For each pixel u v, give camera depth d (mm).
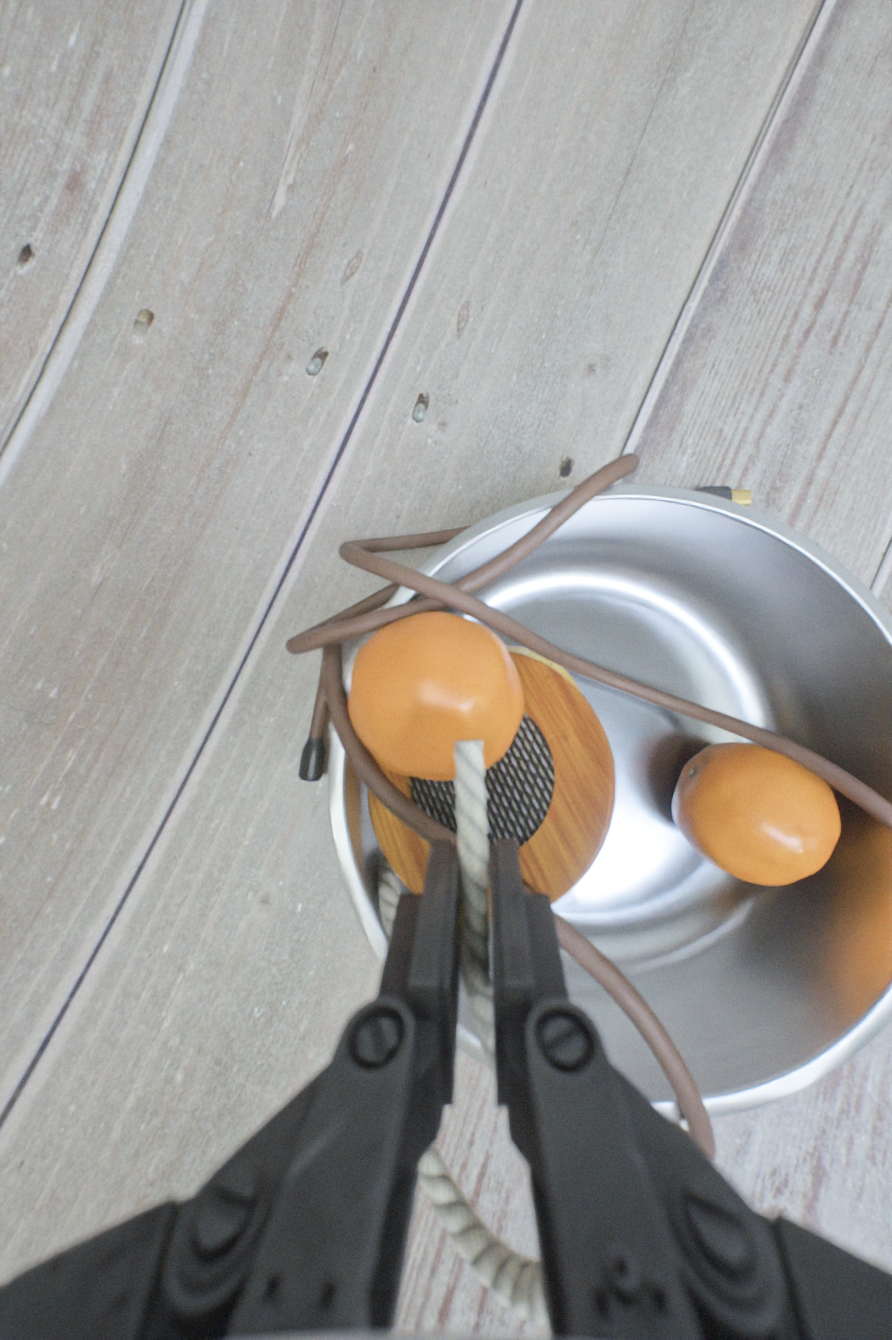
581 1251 58
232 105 271
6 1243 231
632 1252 58
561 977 92
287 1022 239
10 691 246
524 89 277
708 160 278
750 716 246
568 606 248
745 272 275
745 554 200
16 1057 235
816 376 272
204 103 270
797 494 267
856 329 274
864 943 184
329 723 250
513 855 113
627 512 194
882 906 186
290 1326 55
